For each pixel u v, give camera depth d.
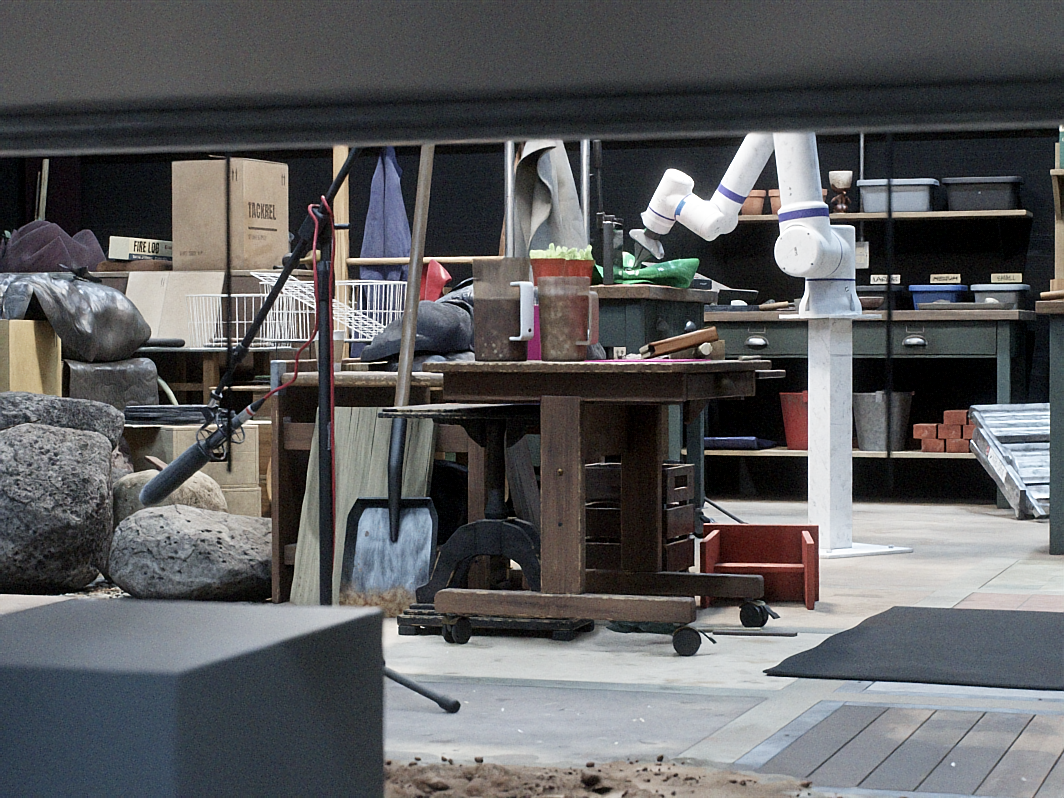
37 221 9.508
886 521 8.927
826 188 10.409
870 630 5.500
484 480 6.019
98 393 8.114
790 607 6.039
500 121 2.091
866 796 3.524
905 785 3.611
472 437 5.507
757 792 3.544
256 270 9.010
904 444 9.900
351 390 6.627
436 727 4.165
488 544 5.454
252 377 9.029
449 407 5.431
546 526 5.201
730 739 4.032
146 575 6.146
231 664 1.540
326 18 1.561
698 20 1.575
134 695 1.468
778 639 5.389
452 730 4.133
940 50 1.740
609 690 4.604
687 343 5.557
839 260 7.503
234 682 1.545
